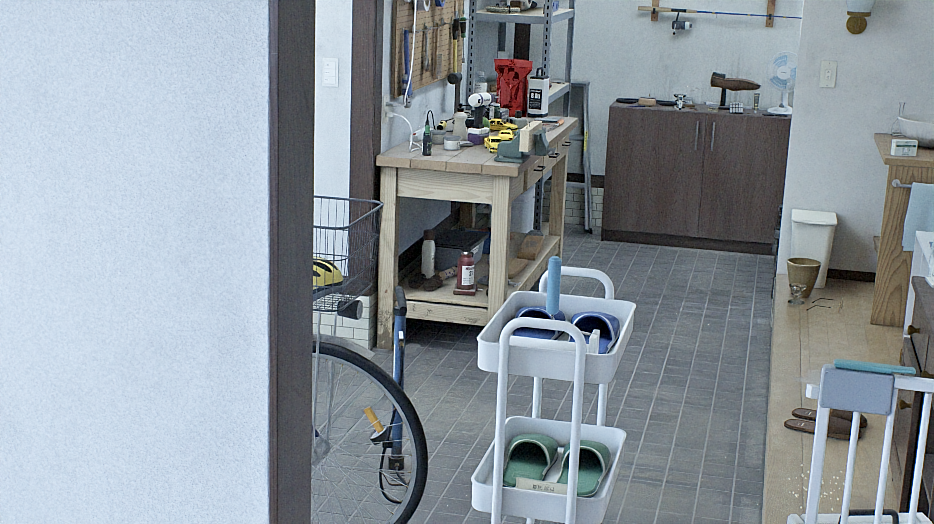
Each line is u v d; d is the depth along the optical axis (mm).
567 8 8085
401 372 4240
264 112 1555
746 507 4312
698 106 7893
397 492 4323
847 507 2509
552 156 6284
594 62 8124
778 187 7621
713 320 6405
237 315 1627
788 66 7697
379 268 5690
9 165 1653
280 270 1604
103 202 1634
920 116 5771
